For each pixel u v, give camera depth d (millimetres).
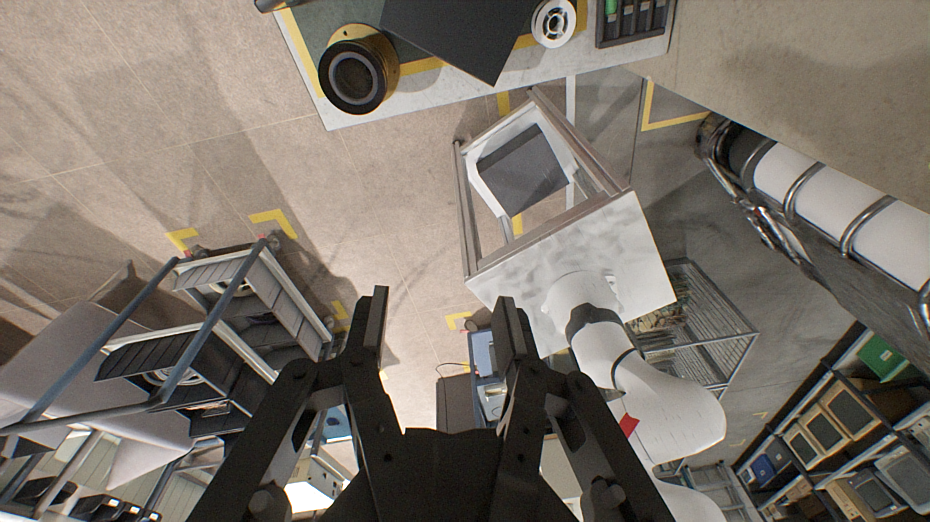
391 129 1393
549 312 864
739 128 1398
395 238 1740
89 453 2393
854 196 967
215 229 1631
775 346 2654
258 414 106
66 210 1515
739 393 3119
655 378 573
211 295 1641
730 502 4143
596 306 723
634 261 782
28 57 1155
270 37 1168
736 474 4287
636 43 521
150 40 1149
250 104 1296
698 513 445
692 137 1509
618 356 627
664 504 108
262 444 100
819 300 2323
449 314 2141
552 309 810
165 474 2757
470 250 856
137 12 1100
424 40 426
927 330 911
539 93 1229
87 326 1433
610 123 1443
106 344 1220
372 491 94
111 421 1370
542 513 101
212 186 1493
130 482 2604
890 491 2514
